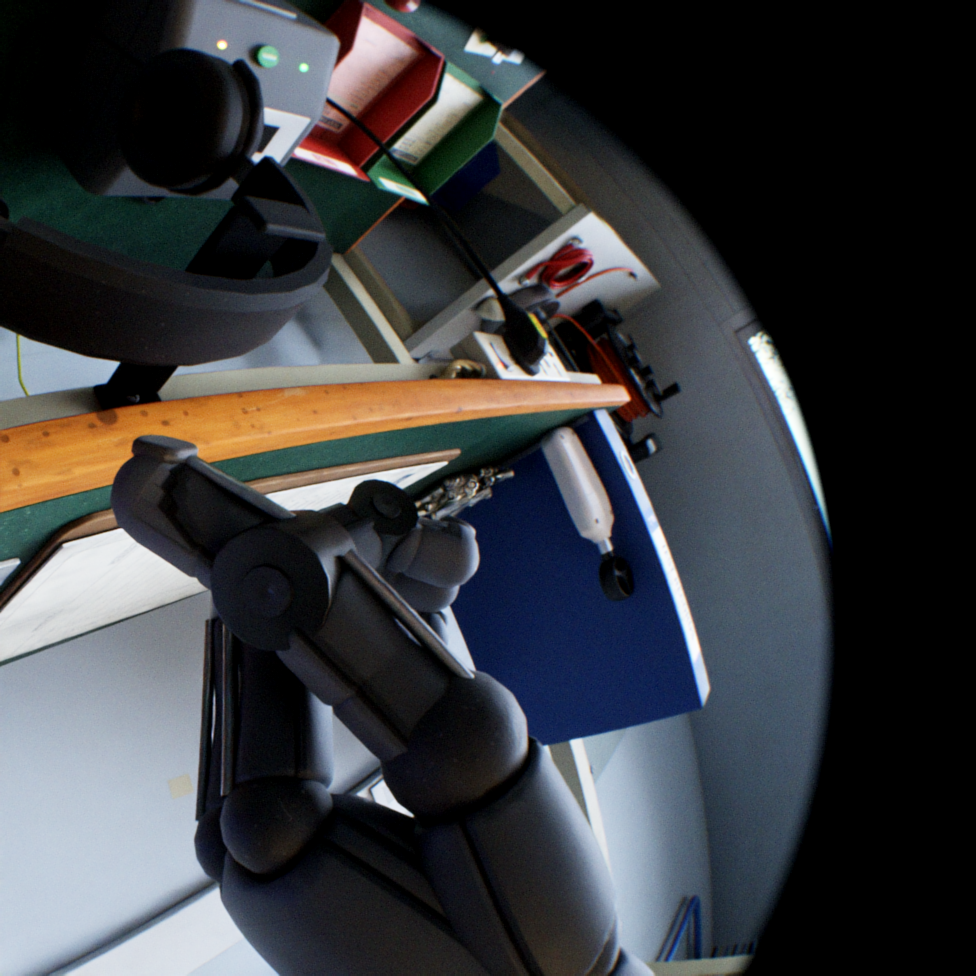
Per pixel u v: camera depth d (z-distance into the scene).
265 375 0.252
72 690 0.545
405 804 0.066
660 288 0.918
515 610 0.612
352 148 0.479
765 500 0.868
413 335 0.874
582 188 0.954
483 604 0.648
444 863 0.061
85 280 0.138
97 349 0.163
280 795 0.072
